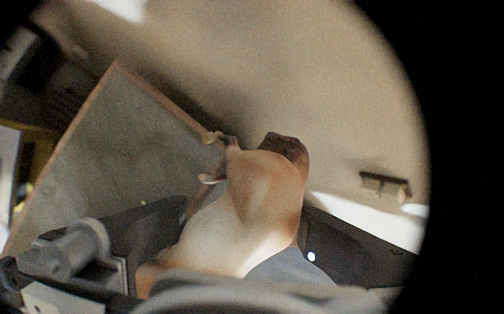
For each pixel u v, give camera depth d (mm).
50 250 53
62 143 324
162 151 388
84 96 922
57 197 335
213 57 289
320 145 332
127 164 369
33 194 320
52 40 700
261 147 191
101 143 346
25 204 318
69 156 331
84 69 853
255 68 259
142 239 103
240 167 134
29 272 64
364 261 71
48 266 50
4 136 468
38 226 330
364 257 71
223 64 291
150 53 388
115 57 517
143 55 414
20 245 323
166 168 397
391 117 186
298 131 337
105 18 347
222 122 511
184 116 393
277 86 266
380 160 260
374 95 180
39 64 680
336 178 405
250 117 397
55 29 555
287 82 247
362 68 163
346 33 144
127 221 96
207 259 111
